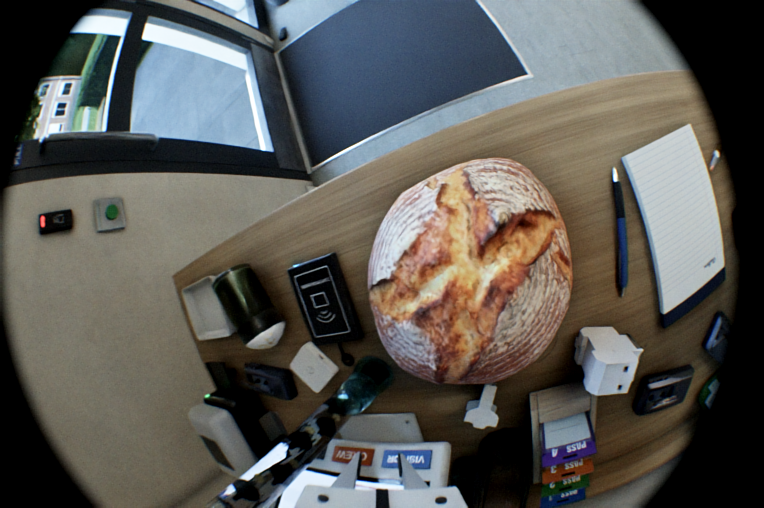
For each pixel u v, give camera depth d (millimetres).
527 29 838
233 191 950
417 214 231
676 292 178
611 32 619
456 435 340
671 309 183
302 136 1416
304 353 408
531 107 243
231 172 962
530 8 791
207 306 527
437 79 1075
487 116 266
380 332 287
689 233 161
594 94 203
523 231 196
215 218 853
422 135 1159
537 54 856
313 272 378
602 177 221
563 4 696
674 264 178
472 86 1019
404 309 237
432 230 216
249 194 1020
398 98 1166
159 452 438
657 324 202
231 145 988
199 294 535
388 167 325
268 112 1243
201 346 582
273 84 1333
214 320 523
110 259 500
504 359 211
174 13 712
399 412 372
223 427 406
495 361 211
